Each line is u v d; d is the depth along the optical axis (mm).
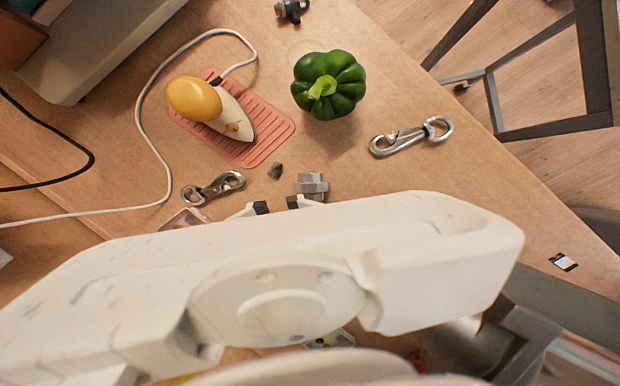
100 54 268
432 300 70
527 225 296
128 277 82
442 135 269
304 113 290
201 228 111
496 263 65
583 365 93
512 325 94
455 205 96
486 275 68
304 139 297
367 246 83
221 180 307
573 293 165
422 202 110
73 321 61
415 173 294
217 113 230
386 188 303
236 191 324
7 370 52
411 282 62
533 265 308
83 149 325
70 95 286
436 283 65
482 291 73
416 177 295
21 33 251
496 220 77
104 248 102
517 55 697
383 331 76
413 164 292
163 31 282
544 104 1008
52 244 261
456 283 67
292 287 66
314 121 291
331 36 266
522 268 182
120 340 55
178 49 281
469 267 64
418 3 963
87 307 66
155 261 87
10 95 322
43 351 54
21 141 327
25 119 329
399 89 272
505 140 444
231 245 92
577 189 1079
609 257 296
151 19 256
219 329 71
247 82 287
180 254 90
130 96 306
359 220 100
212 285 60
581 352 97
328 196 313
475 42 977
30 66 279
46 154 340
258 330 71
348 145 294
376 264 61
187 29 279
